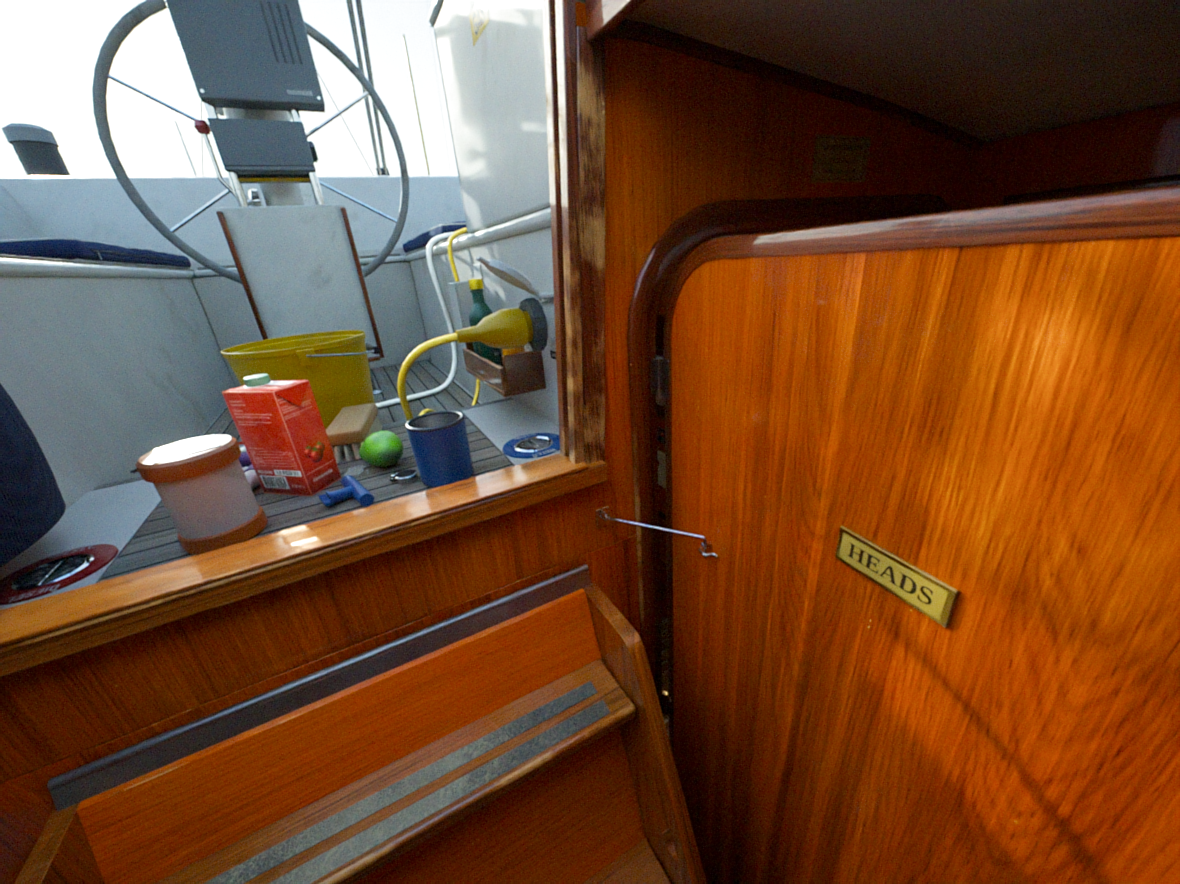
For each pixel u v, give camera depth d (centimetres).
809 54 56.2
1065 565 26.7
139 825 46.5
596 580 74.2
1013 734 31.5
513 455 73.5
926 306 30.6
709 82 56.0
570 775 66.5
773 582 52.4
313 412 65.7
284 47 115.2
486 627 62.5
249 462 75.5
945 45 53.8
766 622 55.4
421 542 57.5
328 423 94.7
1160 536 22.8
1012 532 28.8
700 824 91.1
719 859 85.9
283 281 131.2
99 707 46.5
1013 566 29.2
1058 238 23.7
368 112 184.2
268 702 51.9
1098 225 22.3
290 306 133.8
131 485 75.6
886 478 36.2
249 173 123.9
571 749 57.1
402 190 163.8
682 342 59.0
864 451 37.5
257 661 52.5
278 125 120.4
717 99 57.2
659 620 84.1
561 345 59.8
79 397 79.8
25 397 67.2
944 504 32.4
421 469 64.5
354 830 49.9
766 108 60.9
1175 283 20.6
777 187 66.0
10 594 49.1
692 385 59.0
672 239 59.7
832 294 37.0
